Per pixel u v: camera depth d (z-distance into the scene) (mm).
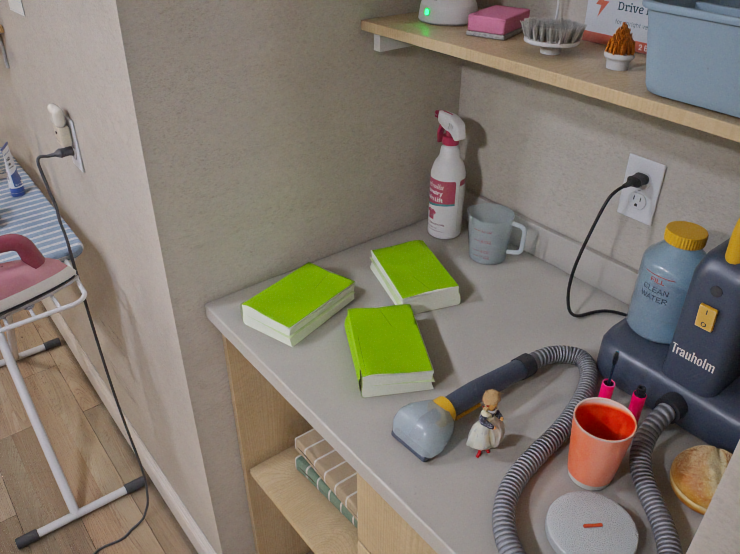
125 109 1004
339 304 1188
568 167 1232
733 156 977
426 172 1434
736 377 917
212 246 1164
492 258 1349
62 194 1649
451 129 1291
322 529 1329
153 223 1084
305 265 1241
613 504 809
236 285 1237
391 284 1208
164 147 1025
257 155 1141
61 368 2404
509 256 1356
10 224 1520
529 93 1246
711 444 894
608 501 813
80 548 1765
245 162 1131
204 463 1392
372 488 905
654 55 759
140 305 1358
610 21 988
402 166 1379
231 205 1152
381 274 1256
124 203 1190
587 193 1218
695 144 1019
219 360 1292
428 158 1419
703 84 728
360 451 907
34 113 1603
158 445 1749
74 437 2114
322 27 1110
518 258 1350
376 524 937
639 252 1170
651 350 971
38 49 1346
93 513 1864
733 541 373
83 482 1959
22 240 1226
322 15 1099
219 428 1374
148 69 954
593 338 1124
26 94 1609
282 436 1485
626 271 1187
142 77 954
